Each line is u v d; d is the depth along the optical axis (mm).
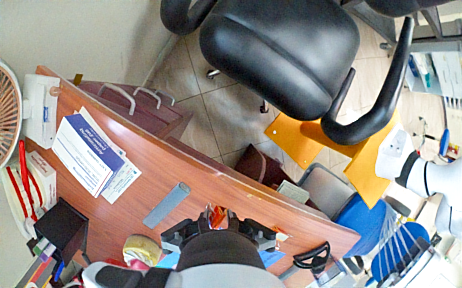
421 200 1861
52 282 272
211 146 1004
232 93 935
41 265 126
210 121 964
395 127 397
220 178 248
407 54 255
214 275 61
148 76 765
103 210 240
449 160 667
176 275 62
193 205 252
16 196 104
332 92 446
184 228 177
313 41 393
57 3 119
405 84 1051
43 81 142
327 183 912
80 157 172
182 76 879
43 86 138
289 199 462
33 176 159
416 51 604
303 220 290
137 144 217
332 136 458
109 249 268
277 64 404
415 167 278
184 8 275
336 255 362
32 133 157
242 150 1032
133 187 233
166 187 239
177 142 382
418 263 229
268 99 493
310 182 1054
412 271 233
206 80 900
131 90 507
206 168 252
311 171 1115
